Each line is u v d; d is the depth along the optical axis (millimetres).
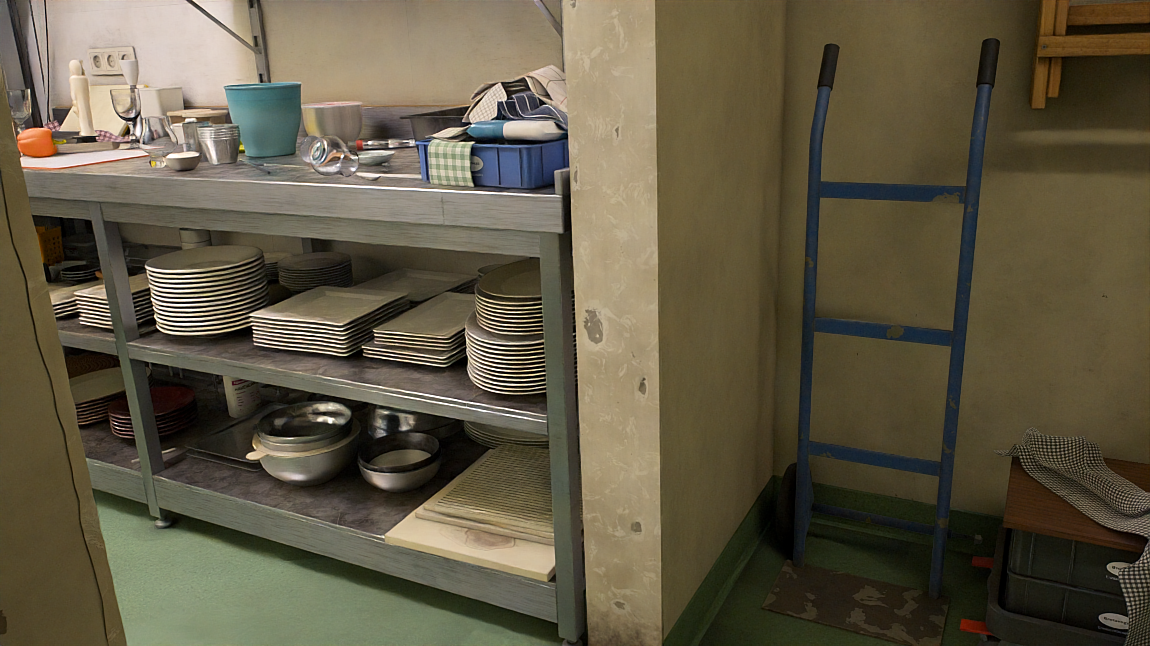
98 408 2625
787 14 1951
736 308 1854
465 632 1883
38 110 3069
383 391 1831
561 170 1482
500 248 1605
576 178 1475
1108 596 1542
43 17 3067
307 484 2184
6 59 3042
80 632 608
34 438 565
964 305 1726
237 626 1933
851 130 1957
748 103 1780
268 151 2185
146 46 2878
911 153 1914
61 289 2502
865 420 2127
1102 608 1557
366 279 2681
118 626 633
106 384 2723
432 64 2403
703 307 1671
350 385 1870
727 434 1893
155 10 2815
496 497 1975
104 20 2933
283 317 2020
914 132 1900
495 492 1997
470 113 1785
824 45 1934
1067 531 1533
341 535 2016
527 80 1703
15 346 549
